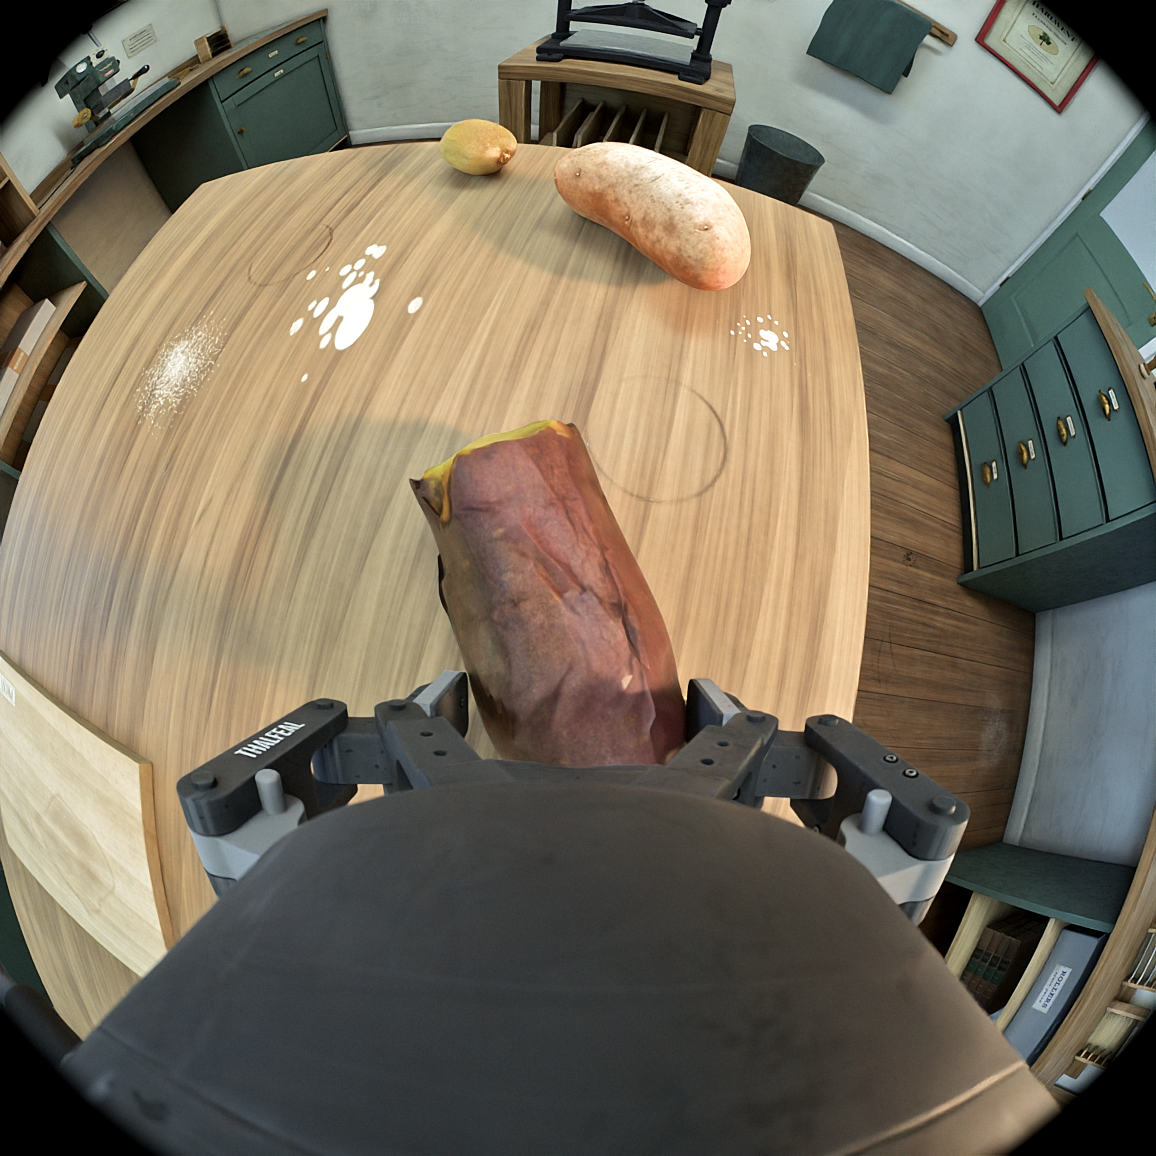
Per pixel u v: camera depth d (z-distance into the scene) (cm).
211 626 17.7
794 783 10.1
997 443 100.3
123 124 32.8
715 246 18.3
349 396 20.6
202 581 18.1
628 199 19.5
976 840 97.2
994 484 101.5
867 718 104.6
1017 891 54.6
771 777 10.3
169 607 17.6
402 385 20.9
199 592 18.0
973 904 65.2
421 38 89.4
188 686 16.9
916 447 124.4
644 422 21.3
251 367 20.8
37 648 15.6
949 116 69.7
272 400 20.4
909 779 6.8
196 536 18.5
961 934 63.0
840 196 138.4
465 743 8.2
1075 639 93.8
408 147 26.3
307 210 24.1
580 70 74.7
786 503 21.0
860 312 136.1
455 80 115.1
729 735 8.8
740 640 19.4
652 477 20.7
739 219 18.5
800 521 20.8
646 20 62.5
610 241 24.1
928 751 103.4
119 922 11.4
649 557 19.9
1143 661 59.0
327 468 19.8
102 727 15.6
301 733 8.6
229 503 19.0
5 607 15.5
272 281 22.3
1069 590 89.2
